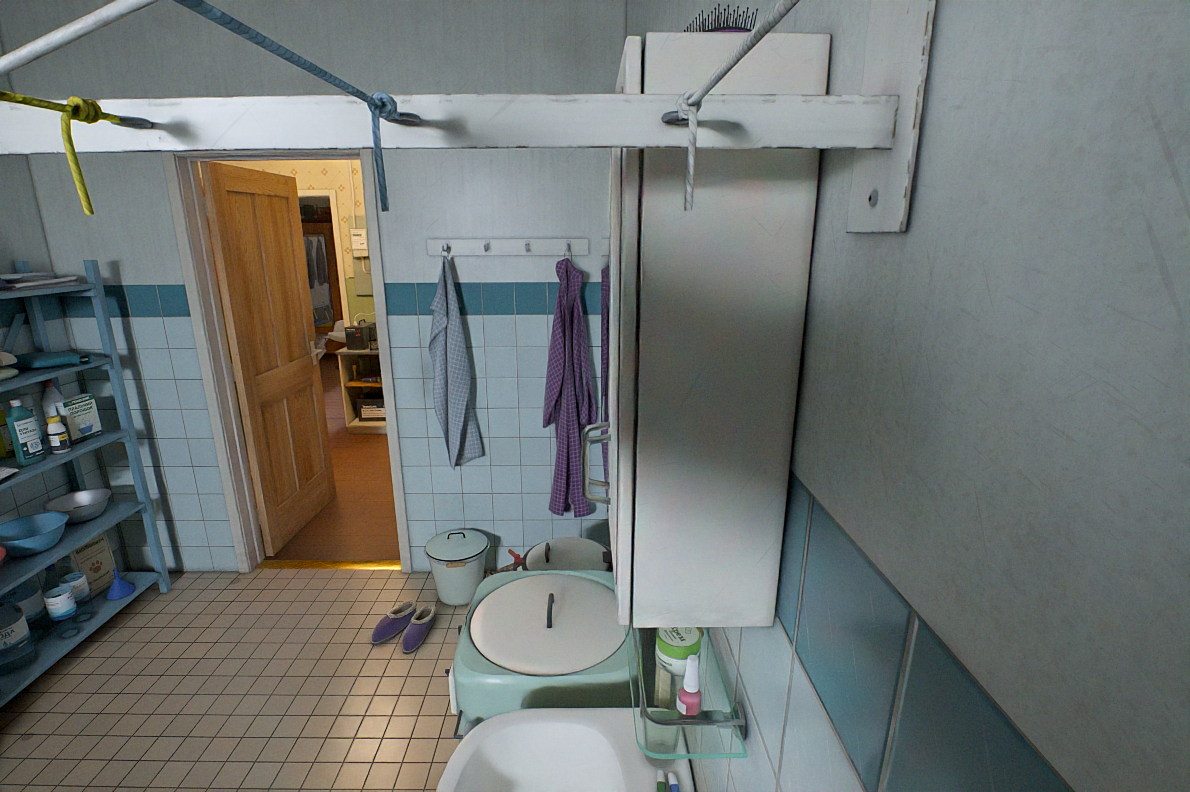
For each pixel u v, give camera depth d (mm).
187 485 2893
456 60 2380
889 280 341
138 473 2664
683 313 465
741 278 457
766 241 450
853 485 389
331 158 2543
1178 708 172
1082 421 207
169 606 2737
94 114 280
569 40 2363
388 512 3693
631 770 968
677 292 460
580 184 2518
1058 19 215
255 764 1910
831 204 421
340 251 5122
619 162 460
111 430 2600
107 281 2614
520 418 2809
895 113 320
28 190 2472
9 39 2338
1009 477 244
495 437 2835
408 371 2741
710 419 489
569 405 2647
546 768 1075
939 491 293
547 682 1257
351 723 2079
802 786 478
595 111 319
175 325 2672
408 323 2678
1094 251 202
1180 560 172
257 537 3069
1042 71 224
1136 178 185
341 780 1856
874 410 360
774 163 434
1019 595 238
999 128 248
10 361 2117
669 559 526
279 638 2523
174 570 3026
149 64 2372
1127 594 189
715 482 505
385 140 322
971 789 267
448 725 2073
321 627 2597
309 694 2211
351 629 2585
